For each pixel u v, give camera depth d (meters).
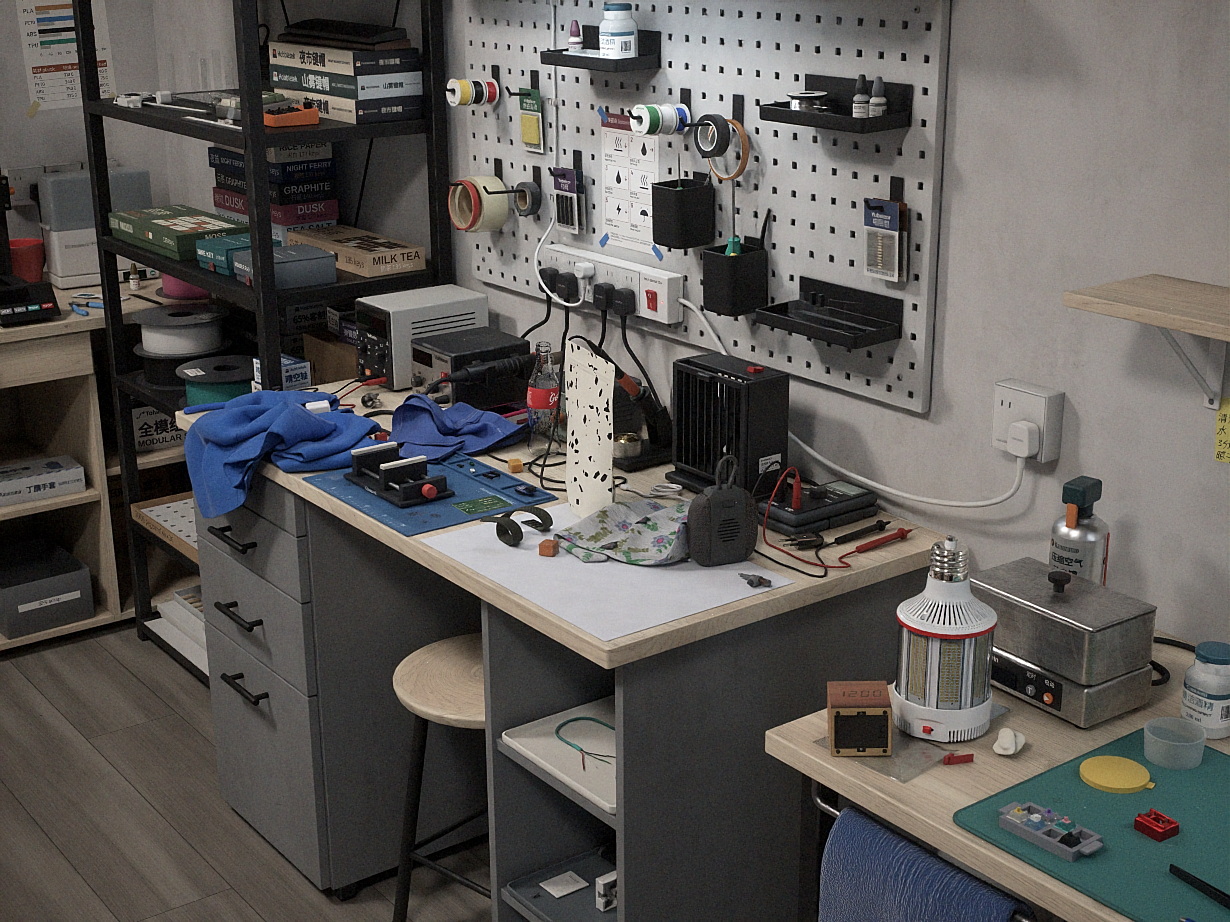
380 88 3.053
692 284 2.619
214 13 3.851
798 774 2.215
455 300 3.009
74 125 4.080
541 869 2.383
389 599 2.731
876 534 2.295
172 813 3.108
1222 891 1.476
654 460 2.574
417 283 3.173
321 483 2.506
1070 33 1.994
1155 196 1.943
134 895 2.851
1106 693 1.784
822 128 2.204
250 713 2.904
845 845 1.740
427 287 3.317
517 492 2.461
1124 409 2.035
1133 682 1.807
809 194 2.371
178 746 3.357
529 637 2.266
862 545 2.229
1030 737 1.776
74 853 2.979
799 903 1.874
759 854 2.208
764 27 2.379
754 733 2.145
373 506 2.408
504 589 2.120
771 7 2.360
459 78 3.078
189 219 3.445
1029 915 1.606
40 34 3.980
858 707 1.722
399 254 3.164
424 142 3.220
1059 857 1.547
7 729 3.432
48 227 3.866
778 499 2.314
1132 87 1.940
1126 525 2.066
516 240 2.992
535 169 2.895
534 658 2.280
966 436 2.249
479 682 2.583
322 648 2.677
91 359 3.667
